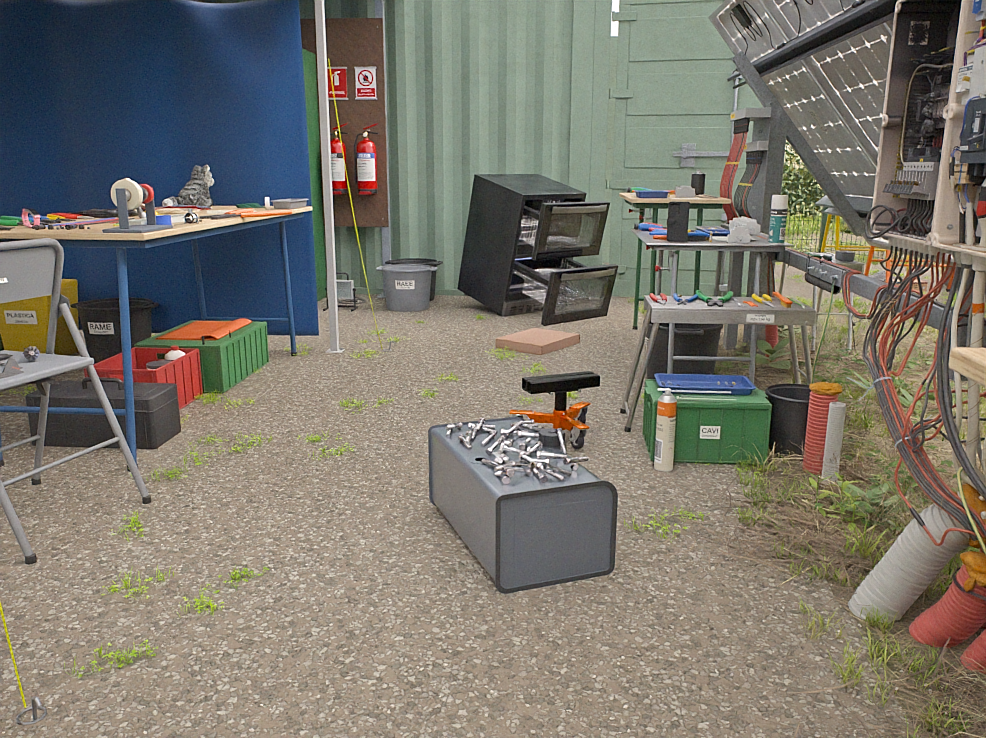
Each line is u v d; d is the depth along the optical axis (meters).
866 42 3.170
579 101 6.149
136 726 1.522
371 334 5.058
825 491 2.474
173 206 3.895
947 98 1.779
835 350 4.214
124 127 4.368
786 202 3.360
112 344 4.239
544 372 4.113
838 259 4.635
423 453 2.972
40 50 4.332
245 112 4.283
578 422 3.020
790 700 1.604
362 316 5.658
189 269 4.585
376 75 6.082
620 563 2.155
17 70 4.342
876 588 1.886
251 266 4.518
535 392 3.022
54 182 4.515
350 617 1.892
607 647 1.778
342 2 6.143
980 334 1.642
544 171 6.293
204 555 2.189
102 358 4.262
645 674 1.684
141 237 2.571
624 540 2.287
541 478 2.018
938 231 1.717
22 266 2.314
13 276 2.299
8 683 1.647
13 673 1.679
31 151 4.457
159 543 2.258
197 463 2.850
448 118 6.273
